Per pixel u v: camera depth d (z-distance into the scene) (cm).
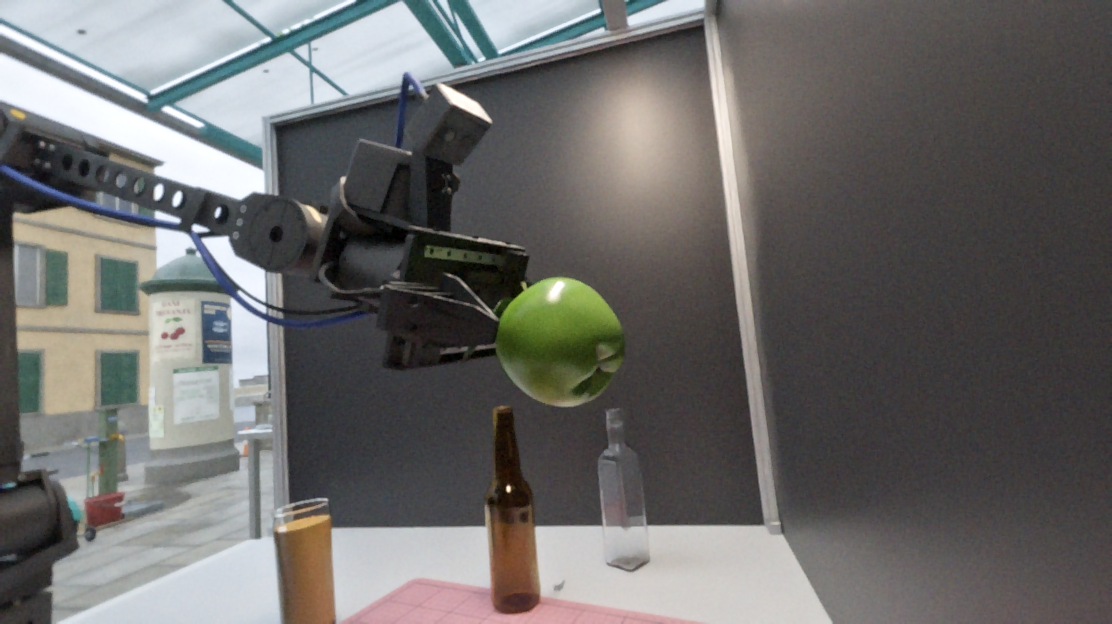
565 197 88.0
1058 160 15.0
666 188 83.7
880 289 28.7
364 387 95.5
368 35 386.7
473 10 365.2
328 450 96.5
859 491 36.4
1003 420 18.9
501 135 92.0
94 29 327.7
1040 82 15.4
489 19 401.3
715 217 81.4
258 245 38.1
